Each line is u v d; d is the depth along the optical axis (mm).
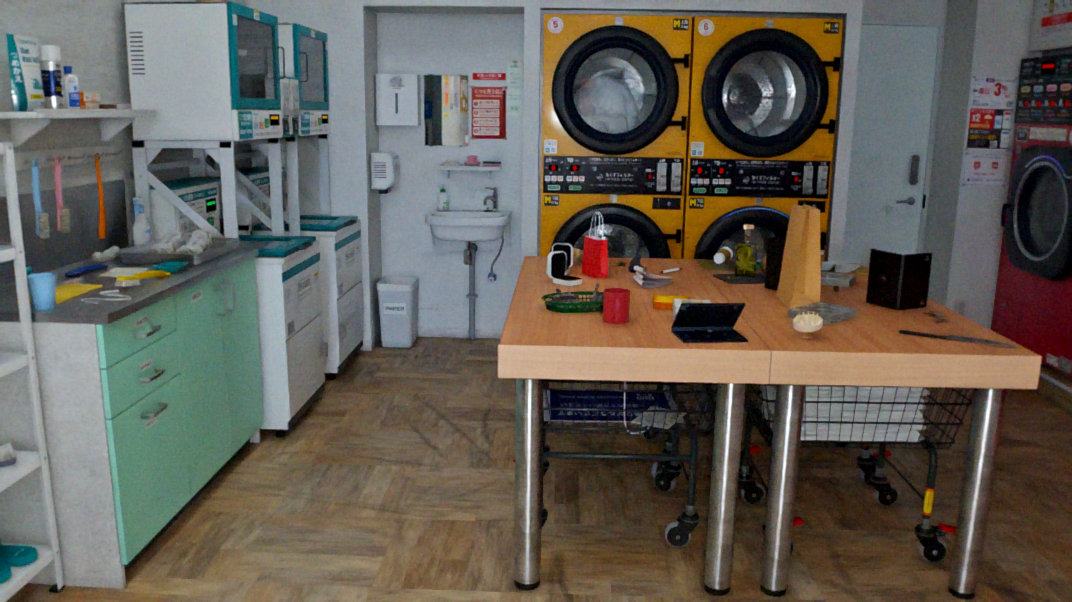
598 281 3257
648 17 4662
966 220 5082
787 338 2452
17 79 2603
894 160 5434
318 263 4073
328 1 4700
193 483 2950
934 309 2858
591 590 2556
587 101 4886
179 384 2829
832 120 4705
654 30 4676
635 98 5463
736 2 4623
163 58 3377
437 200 5180
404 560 2713
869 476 3280
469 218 4877
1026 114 4799
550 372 2355
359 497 3156
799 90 5300
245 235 4031
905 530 2945
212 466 3113
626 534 2906
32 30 2815
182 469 2861
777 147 4727
